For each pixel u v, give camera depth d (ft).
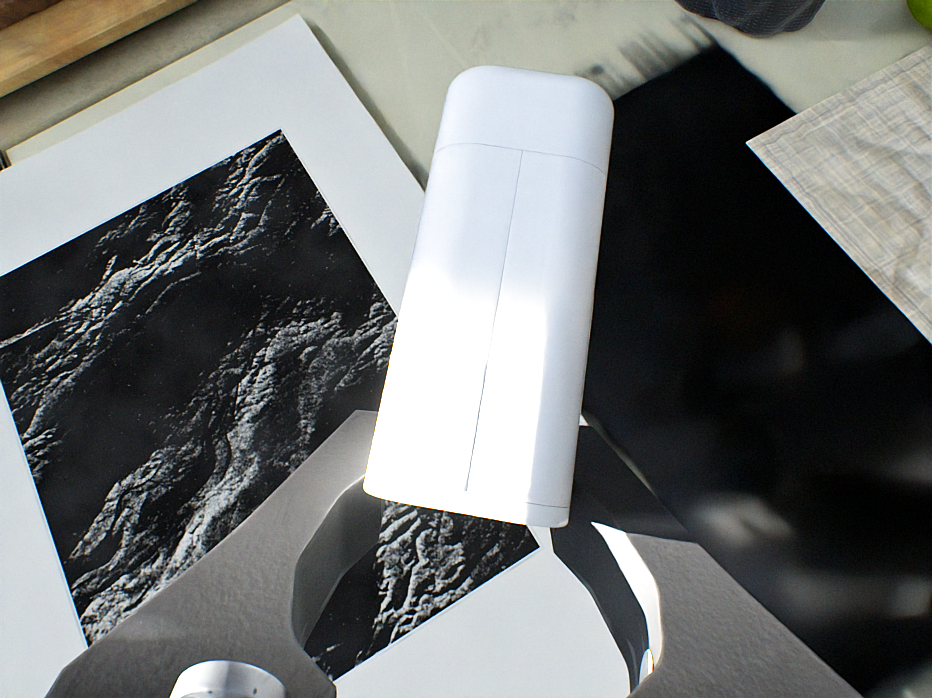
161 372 1.273
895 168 1.291
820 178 1.297
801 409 1.142
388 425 0.391
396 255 1.318
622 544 0.414
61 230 1.415
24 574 1.144
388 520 1.136
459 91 0.428
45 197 1.451
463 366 0.386
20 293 1.364
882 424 1.121
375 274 1.310
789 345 1.186
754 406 1.151
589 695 1.013
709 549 1.074
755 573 1.055
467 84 0.424
